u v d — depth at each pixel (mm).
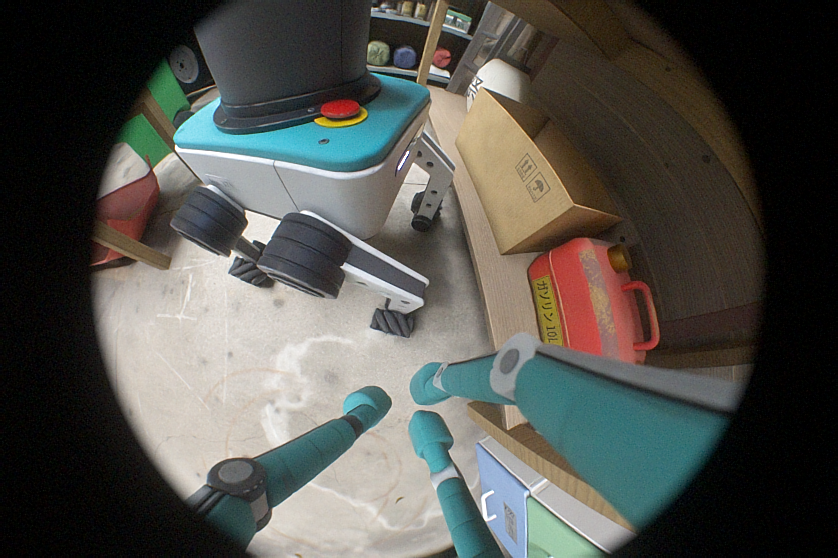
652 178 278
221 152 86
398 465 315
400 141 136
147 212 209
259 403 277
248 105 73
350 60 90
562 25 197
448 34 858
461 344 477
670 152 204
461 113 625
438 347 458
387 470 303
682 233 225
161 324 215
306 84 84
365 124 116
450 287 526
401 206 578
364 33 79
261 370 310
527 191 287
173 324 237
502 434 261
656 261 306
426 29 806
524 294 375
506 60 339
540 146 482
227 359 284
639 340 218
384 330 347
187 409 177
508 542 153
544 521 110
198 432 167
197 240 109
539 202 266
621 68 200
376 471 295
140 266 209
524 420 275
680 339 222
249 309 348
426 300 494
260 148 87
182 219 93
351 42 76
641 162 295
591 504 69
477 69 704
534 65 511
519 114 407
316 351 373
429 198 421
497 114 304
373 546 172
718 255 136
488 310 338
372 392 86
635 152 303
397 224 551
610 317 207
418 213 484
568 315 270
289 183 117
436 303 499
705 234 164
